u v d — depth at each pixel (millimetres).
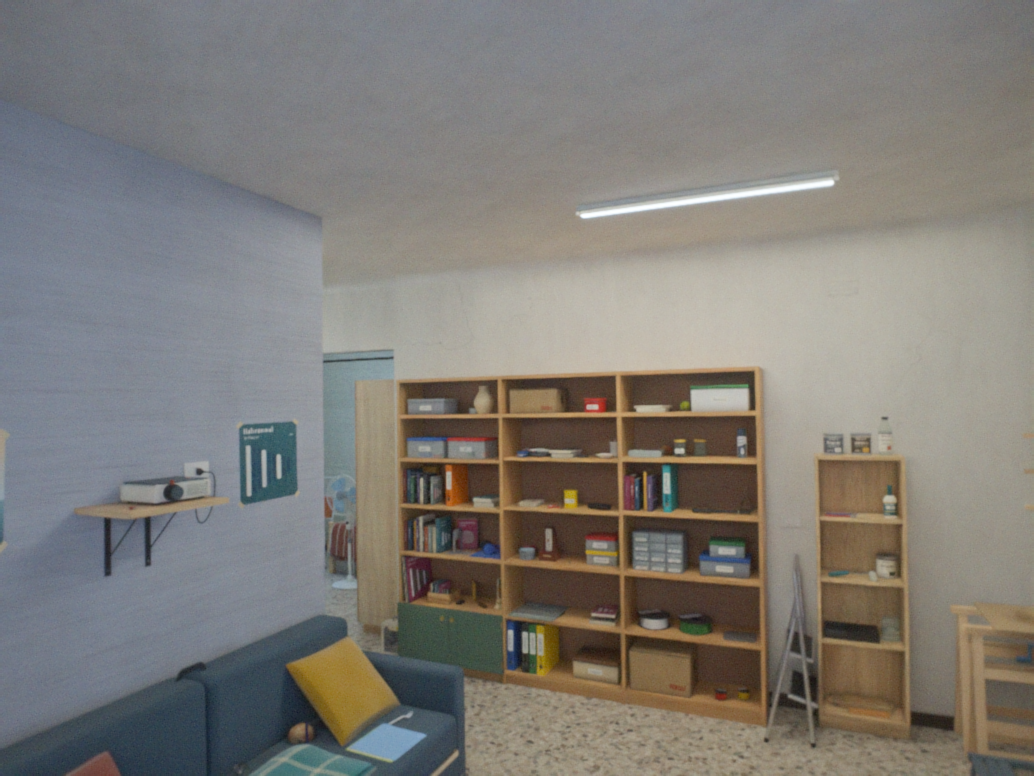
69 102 2093
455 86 2055
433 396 4872
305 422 3296
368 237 3860
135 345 2466
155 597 2512
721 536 4017
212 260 2799
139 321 2483
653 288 4235
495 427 4659
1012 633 2993
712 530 4039
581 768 3239
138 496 2308
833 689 3737
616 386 4304
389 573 5201
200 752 2374
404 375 5002
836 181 2843
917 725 3573
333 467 8388
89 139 2316
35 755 1887
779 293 3922
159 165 2573
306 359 3313
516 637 4288
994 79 2030
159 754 2223
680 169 2816
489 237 3908
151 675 2484
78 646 2236
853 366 3752
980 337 3499
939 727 3530
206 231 2774
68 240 2243
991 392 3475
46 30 1689
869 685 3661
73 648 2221
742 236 3957
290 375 3208
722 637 3776
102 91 2028
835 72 1989
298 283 3274
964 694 3285
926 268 3609
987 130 2421
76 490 2249
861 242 3745
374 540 5265
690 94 2129
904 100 2177
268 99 2114
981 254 3503
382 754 2569
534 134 2432
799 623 3415
